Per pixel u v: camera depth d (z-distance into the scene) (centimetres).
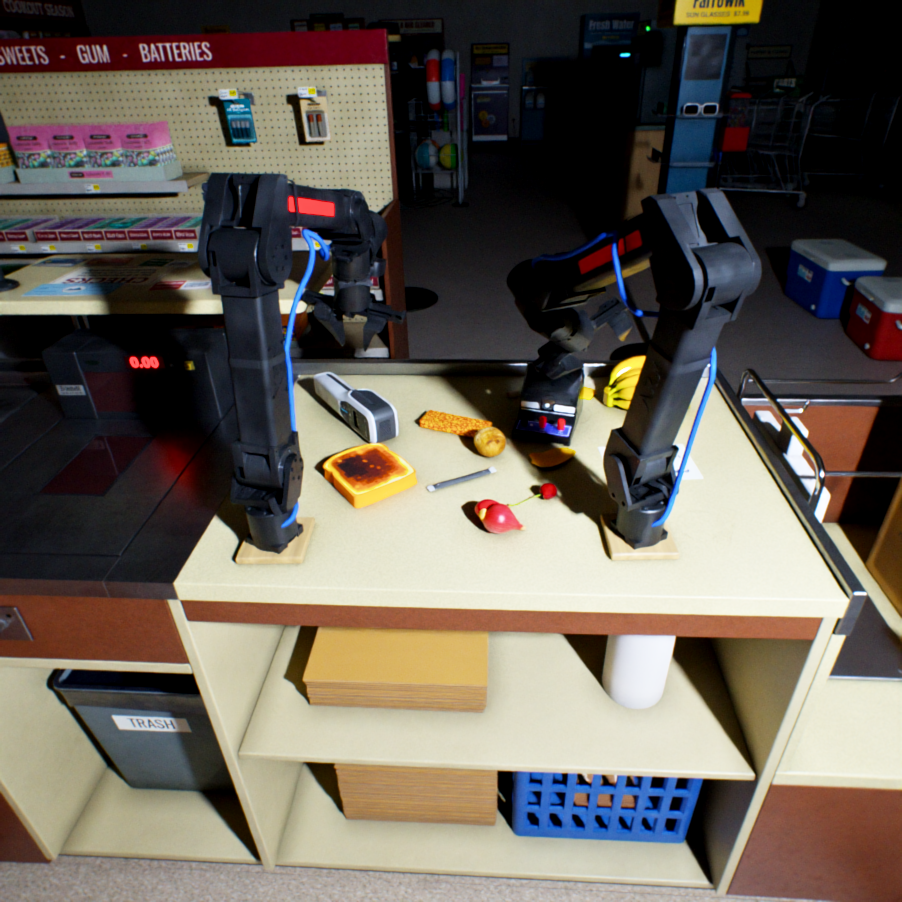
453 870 119.6
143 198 246.7
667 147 281.7
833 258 367.5
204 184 102.8
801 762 96.5
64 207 250.2
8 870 132.2
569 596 78.2
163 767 128.0
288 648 120.3
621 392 113.5
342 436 111.1
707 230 66.7
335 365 131.2
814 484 98.5
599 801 127.1
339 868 130.2
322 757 101.6
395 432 108.4
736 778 98.1
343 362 131.0
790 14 990.0
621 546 83.6
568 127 1090.7
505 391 124.2
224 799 131.8
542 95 1028.7
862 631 116.6
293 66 220.4
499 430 111.7
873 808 98.4
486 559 83.7
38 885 129.6
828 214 615.3
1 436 113.6
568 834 123.1
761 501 92.9
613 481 80.9
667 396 70.8
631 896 125.5
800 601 76.6
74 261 130.4
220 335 116.8
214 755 124.2
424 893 126.7
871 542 138.4
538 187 758.2
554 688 111.6
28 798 115.0
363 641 112.1
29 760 115.1
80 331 120.2
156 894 127.6
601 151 627.7
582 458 103.6
